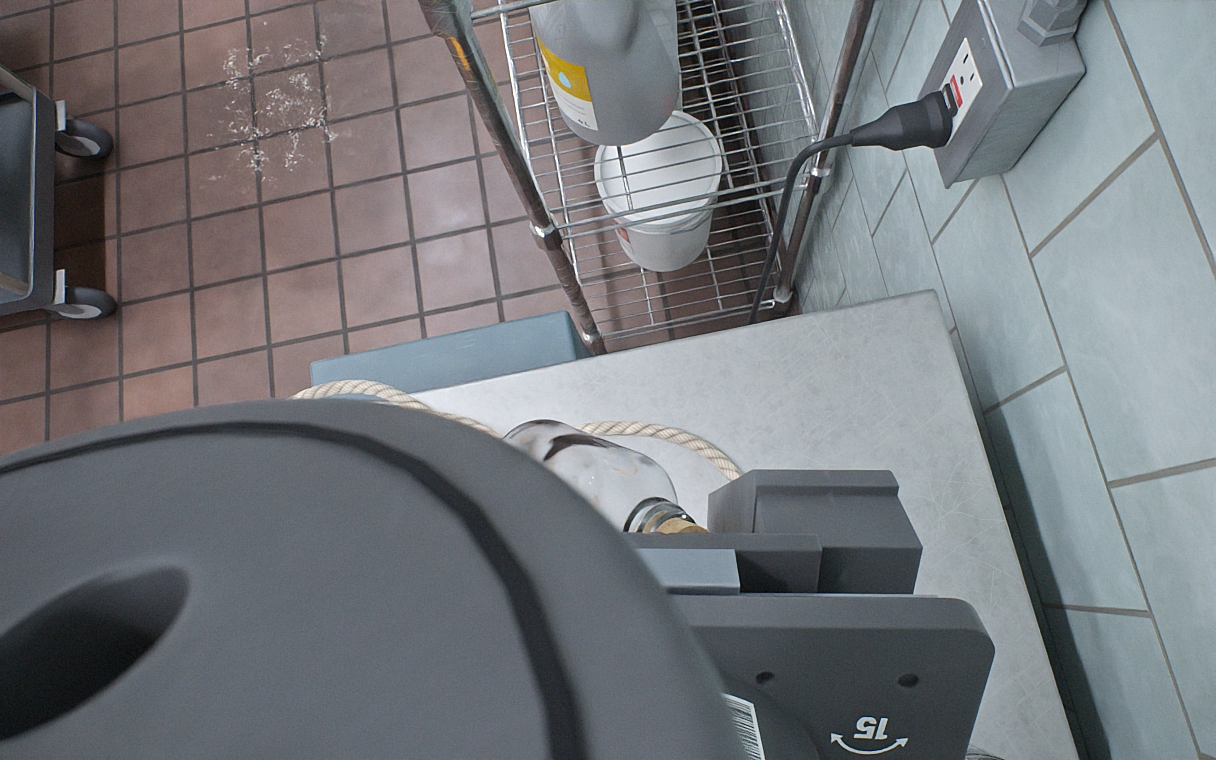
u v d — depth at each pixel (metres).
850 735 0.117
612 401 0.575
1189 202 0.369
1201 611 0.421
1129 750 0.528
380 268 1.611
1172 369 0.405
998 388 0.619
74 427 1.597
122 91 1.788
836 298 1.082
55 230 1.717
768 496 0.140
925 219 0.701
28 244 1.503
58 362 1.637
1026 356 0.562
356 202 1.654
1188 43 0.350
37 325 1.664
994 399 0.631
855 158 0.870
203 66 1.781
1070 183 0.463
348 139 1.694
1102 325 0.460
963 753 0.118
